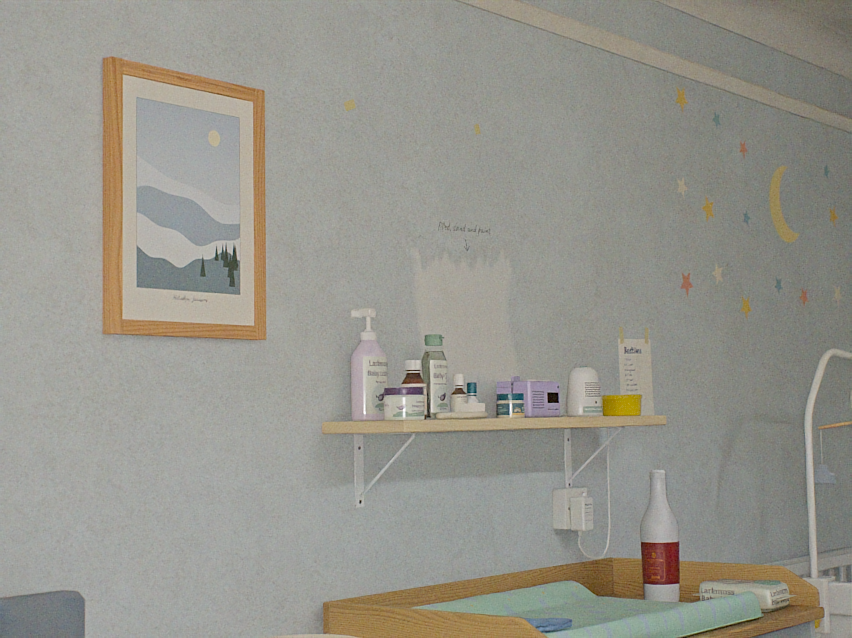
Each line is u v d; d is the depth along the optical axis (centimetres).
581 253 340.5
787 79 431.6
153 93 241.2
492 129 316.5
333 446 271.8
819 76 449.2
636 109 363.8
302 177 269.9
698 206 385.1
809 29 433.5
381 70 289.2
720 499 384.3
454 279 303.0
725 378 390.6
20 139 222.7
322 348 271.1
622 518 347.0
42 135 225.8
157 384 240.3
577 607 297.7
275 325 262.1
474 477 304.0
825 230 445.5
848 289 456.0
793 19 423.4
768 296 413.2
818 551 427.8
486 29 317.1
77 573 225.8
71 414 226.8
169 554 240.0
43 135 226.0
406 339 289.9
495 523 308.5
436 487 294.2
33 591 219.4
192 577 243.5
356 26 284.2
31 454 220.7
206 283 247.9
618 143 356.2
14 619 206.1
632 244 358.3
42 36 227.0
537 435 322.3
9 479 217.4
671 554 309.3
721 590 301.9
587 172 344.7
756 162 412.7
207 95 250.4
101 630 228.6
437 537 293.5
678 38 382.5
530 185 326.3
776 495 409.3
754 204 410.1
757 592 297.2
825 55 450.5
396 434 285.8
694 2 388.3
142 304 237.0
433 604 279.3
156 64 244.5
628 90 361.4
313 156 272.5
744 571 314.3
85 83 232.8
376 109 287.3
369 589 276.9
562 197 335.8
